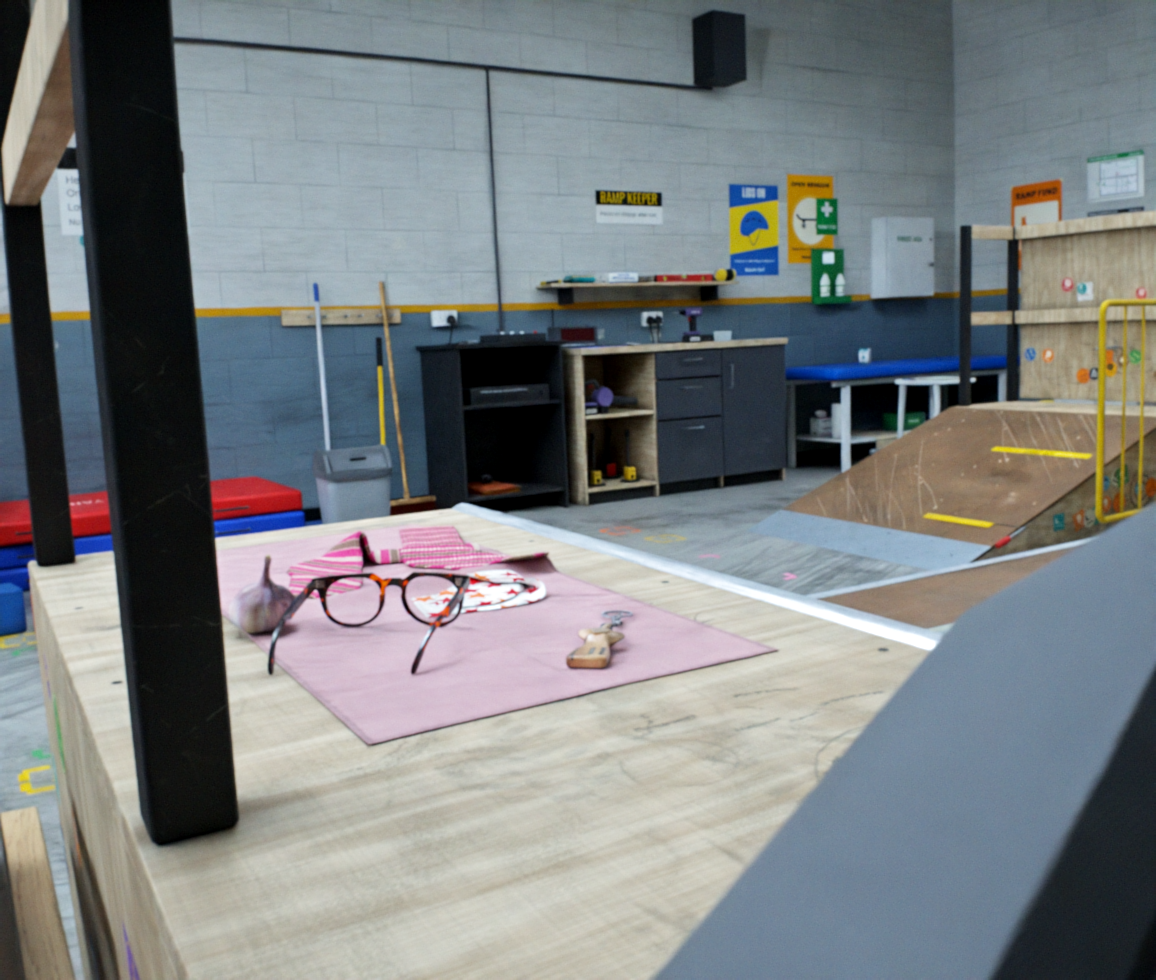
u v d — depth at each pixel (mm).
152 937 519
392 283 5951
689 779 594
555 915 461
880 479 5137
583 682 762
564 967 422
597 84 6481
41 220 1255
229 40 5406
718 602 979
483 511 1537
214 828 553
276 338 5663
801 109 7283
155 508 523
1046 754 96
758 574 4183
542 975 418
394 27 5825
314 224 5708
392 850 527
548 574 1118
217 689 547
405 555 1213
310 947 444
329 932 455
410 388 6060
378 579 934
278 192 5600
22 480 5126
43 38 683
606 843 524
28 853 1080
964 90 7917
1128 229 5246
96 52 491
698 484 6471
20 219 1243
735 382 6469
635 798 573
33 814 1175
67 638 954
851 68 7471
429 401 5999
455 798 583
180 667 536
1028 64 7415
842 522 4827
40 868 1047
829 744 636
